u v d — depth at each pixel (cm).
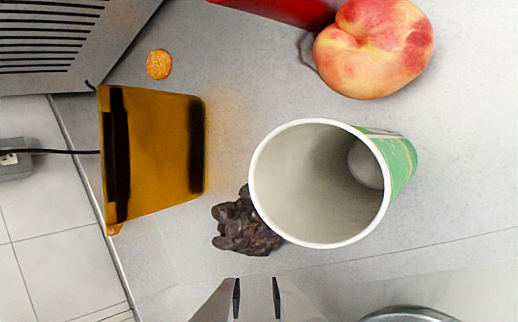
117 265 51.3
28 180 53.1
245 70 32.9
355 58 17.2
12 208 50.6
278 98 30.2
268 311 36.6
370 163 22.7
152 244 53.5
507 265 13.2
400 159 15.0
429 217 18.9
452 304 17.2
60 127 58.8
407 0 13.6
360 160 23.5
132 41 48.9
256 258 37.5
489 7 10.8
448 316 17.5
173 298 50.8
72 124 58.0
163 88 46.0
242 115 35.1
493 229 14.2
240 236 31.8
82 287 49.0
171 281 52.0
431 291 19.0
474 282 15.6
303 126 17.3
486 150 14.0
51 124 58.5
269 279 35.9
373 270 24.0
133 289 49.6
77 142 56.8
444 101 16.1
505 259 13.3
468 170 15.5
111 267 51.5
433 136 17.6
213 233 43.7
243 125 35.4
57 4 36.0
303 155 21.7
